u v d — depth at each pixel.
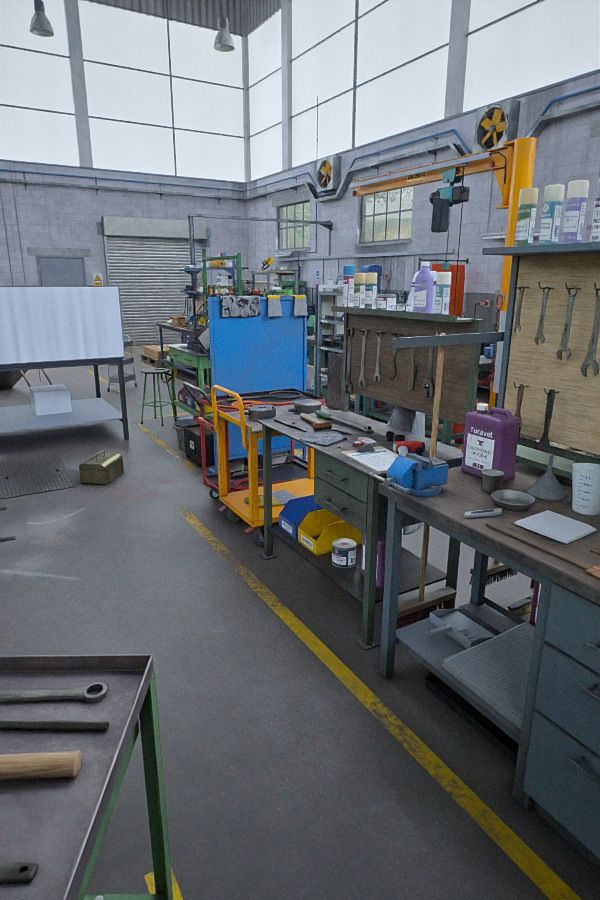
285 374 5.030
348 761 2.037
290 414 3.787
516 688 2.079
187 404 6.659
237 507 3.754
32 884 0.669
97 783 0.803
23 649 2.640
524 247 2.016
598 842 1.605
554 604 1.621
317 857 1.699
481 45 8.269
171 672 2.491
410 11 9.352
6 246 12.531
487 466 2.261
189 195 14.085
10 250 12.587
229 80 14.156
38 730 0.896
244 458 5.243
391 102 10.028
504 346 2.359
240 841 1.746
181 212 14.229
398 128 9.968
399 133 9.753
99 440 6.027
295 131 12.788
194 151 14.152
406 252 9.978
